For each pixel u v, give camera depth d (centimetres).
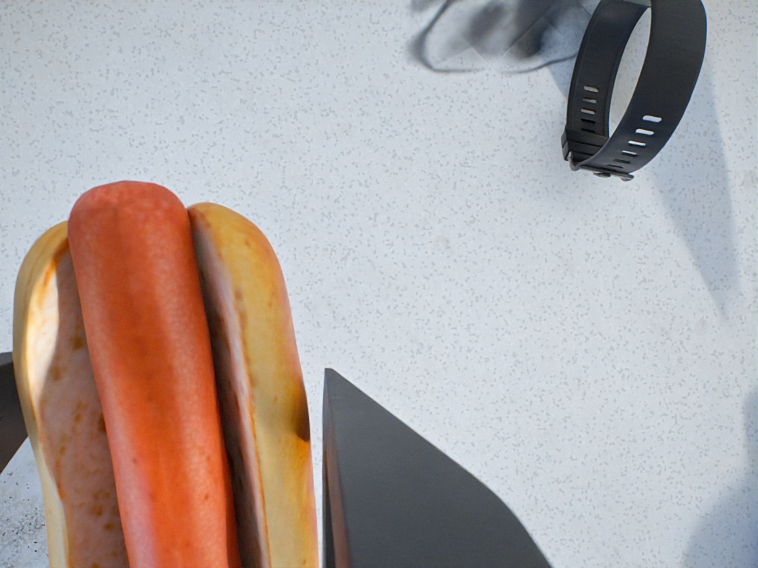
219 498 11.0
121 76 28.1
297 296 28.9
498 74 29.2
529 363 29.8
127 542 10.8
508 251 29.5
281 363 10.8
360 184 28.9
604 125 29.0
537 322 29.7
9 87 27.8
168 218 9.9
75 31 27.9
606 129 28.9
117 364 9.8
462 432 29.7
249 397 10.5
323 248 28.9
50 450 10.8
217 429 11.1
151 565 10.6
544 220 29.6
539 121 29.4
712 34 29.8
